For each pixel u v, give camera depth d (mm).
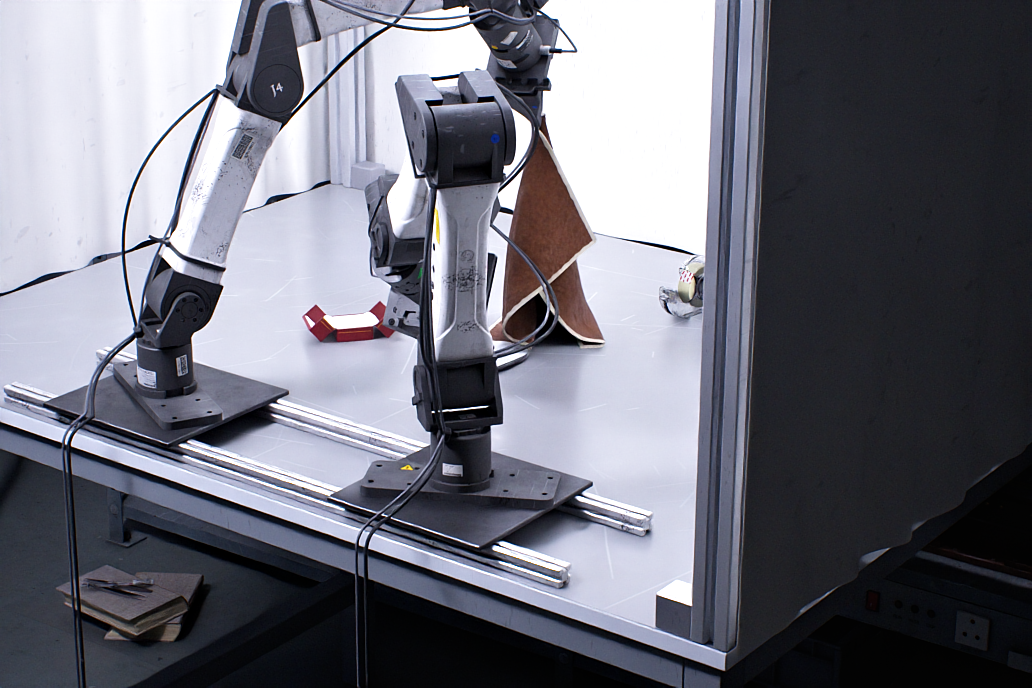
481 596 2201
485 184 2155
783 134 1871
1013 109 2258
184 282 2459
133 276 3006
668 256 3099
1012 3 2204
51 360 2708
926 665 3521
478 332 2225
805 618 2166
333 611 3577
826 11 1890
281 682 3740
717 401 1959
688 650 2048
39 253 2993
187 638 3884
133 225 3115
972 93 2151
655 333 2808
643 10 3055
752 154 1866
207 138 3204
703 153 3053
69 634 3896
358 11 2450
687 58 3035
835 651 3444
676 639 2053
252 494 2347
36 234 2979
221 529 4102
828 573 2130
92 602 3845
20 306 2890
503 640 3747
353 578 3615
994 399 2380
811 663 3490
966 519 3386
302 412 2502
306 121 3355
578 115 3174
